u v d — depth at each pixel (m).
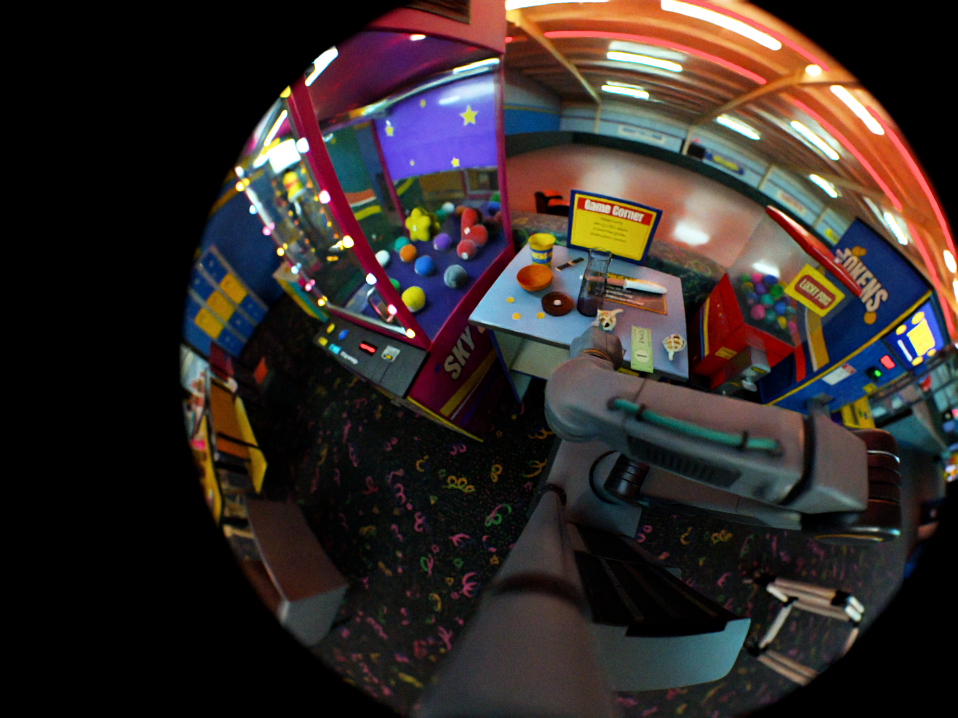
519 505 1.075
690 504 0.232
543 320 0.628
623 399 0.179
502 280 0.706
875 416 1.317
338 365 1.329
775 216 0.362
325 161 0.106
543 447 1.272
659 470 0.331
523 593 0.052
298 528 0.367
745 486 0.119
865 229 0.237
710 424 0.134
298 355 1.277
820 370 0.471
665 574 0.241
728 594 0.746
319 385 1.190
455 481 1.090
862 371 0.355
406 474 1.045
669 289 0.773
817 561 0.712
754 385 0.573
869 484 0.053
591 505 0.523
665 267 0.926
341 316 0.603
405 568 0.714
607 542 0.389
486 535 0.951
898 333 0.188
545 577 0.066
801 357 0.574
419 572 0.727
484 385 1.078
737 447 0.114
